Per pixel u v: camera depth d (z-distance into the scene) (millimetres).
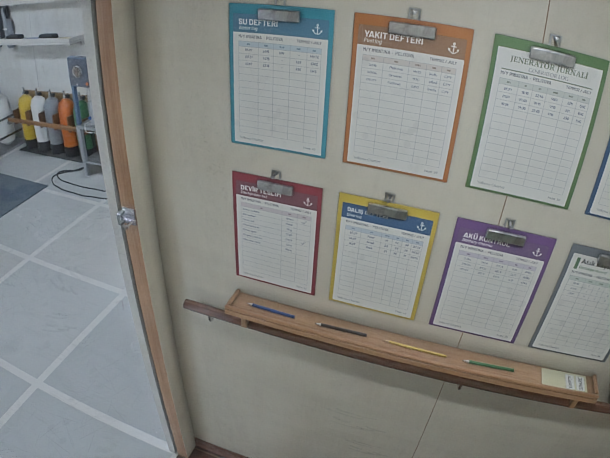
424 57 859
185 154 1179
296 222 1160
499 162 909
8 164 4347
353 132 992
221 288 1381
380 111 947
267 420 1665
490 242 1003
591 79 756
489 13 776
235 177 1156
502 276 1034
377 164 1010
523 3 742
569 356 1078
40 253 3125
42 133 4474
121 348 2447
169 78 1082
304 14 895
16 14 4056
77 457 1852
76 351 2398
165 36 1028
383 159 999
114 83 1046
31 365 2275
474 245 1021
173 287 1457
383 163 1004
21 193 3835
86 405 2106
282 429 1663
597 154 824
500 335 1118
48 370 2263
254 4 918
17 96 4606
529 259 988
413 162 978
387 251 1111
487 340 1144
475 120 889
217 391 1677
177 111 1122
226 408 1718
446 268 1078
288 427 1643
